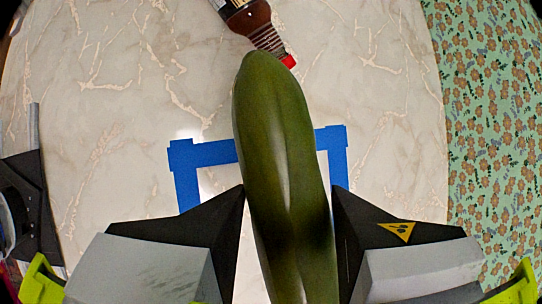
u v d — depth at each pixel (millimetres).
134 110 362
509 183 353
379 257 65
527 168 303
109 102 350
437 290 61
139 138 366
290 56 386
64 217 332
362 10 452
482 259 57
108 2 332
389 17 470
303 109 117
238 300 415
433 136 507
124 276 58
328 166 444
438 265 59
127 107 359
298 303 112
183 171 386
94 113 344
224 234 87
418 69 492
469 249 62
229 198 110
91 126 343
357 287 71
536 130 271
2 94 264
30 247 272
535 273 231
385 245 72
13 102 282
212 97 392
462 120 467
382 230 79
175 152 381
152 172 374
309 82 430
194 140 388
